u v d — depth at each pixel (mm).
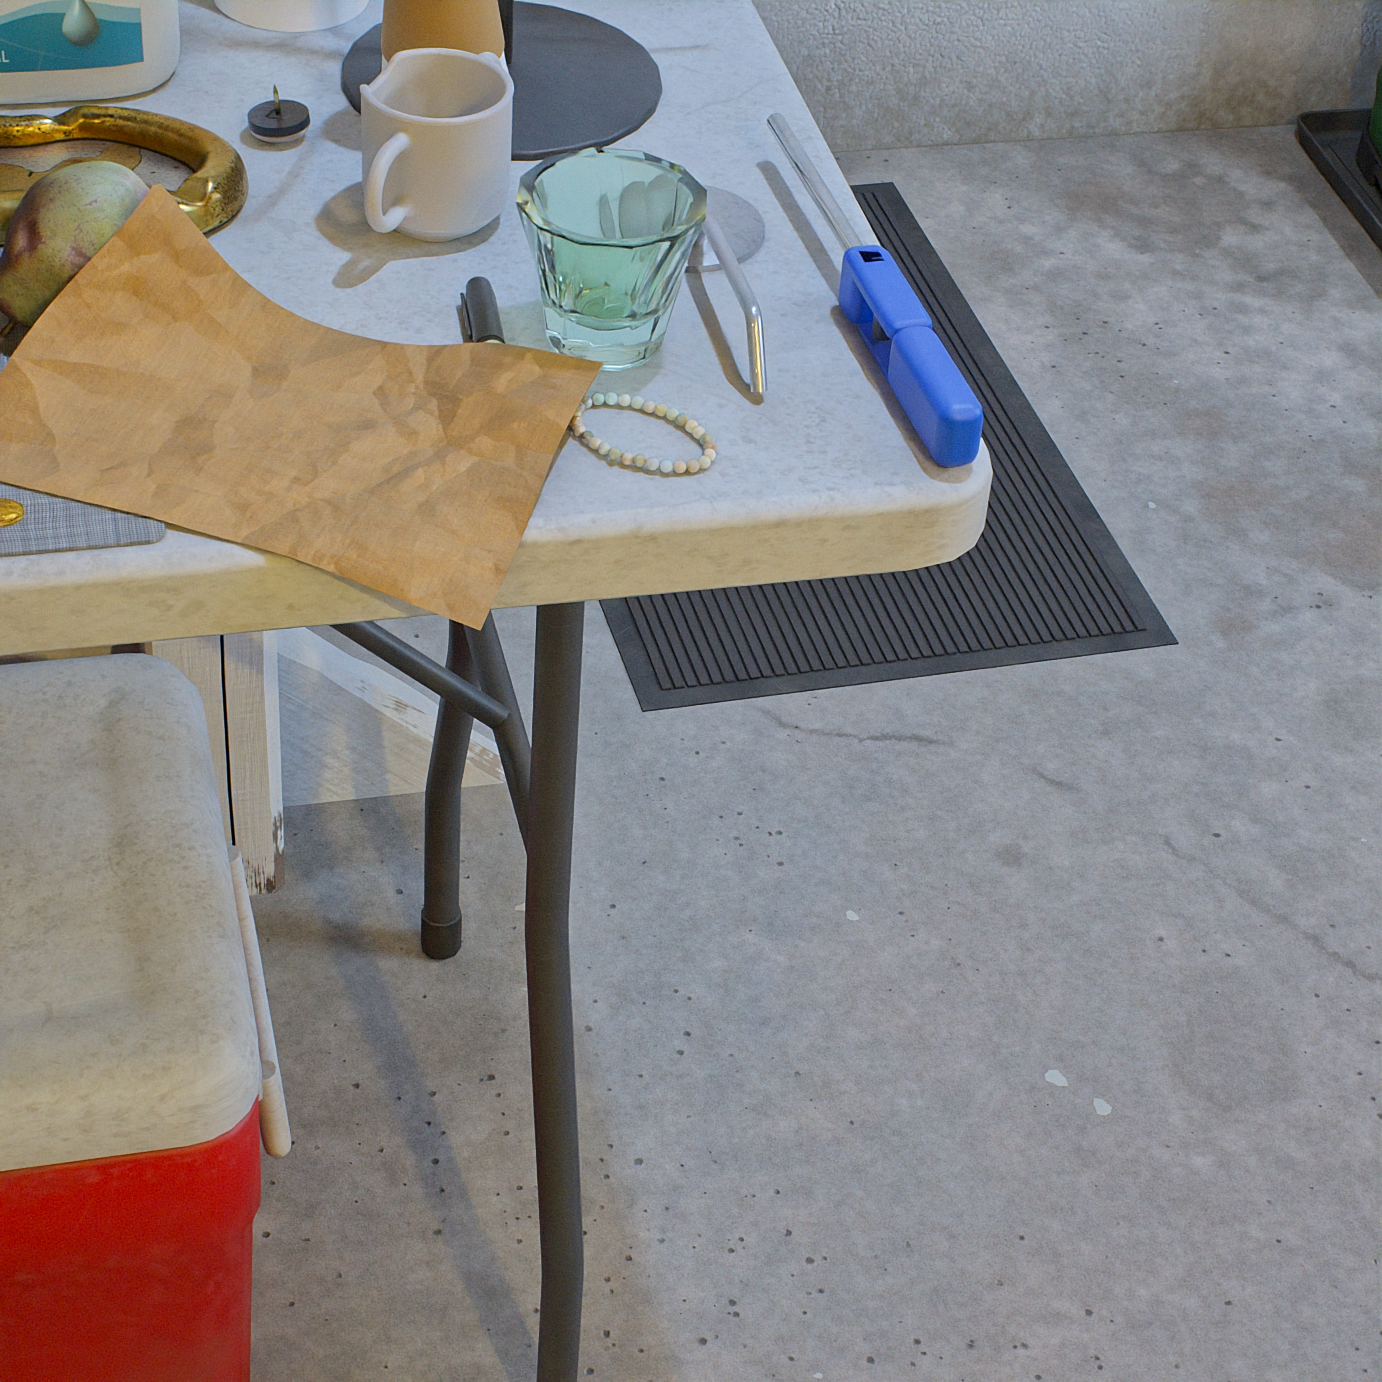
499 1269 1876
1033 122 3053
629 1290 1870
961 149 3044
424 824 2193
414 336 1361
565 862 1583
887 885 2177
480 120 1379
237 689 1998
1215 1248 1930
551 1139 1650
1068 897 2180
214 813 1678
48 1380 1644
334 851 2164
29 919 1589
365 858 2160
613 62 1564
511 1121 1973
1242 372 2752
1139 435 2659
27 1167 1520
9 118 1446
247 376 1324
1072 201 2977
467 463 1274
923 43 2965
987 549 2501
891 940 2132
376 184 1361
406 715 2176
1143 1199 1959
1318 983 2129
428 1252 1883
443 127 1373
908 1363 1841
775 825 2219
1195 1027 2085
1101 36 3010
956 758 2294
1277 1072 2057
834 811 2236
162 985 1554
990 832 2230
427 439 1289
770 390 1347
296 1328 1830
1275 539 2549
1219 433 2671
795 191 1488
